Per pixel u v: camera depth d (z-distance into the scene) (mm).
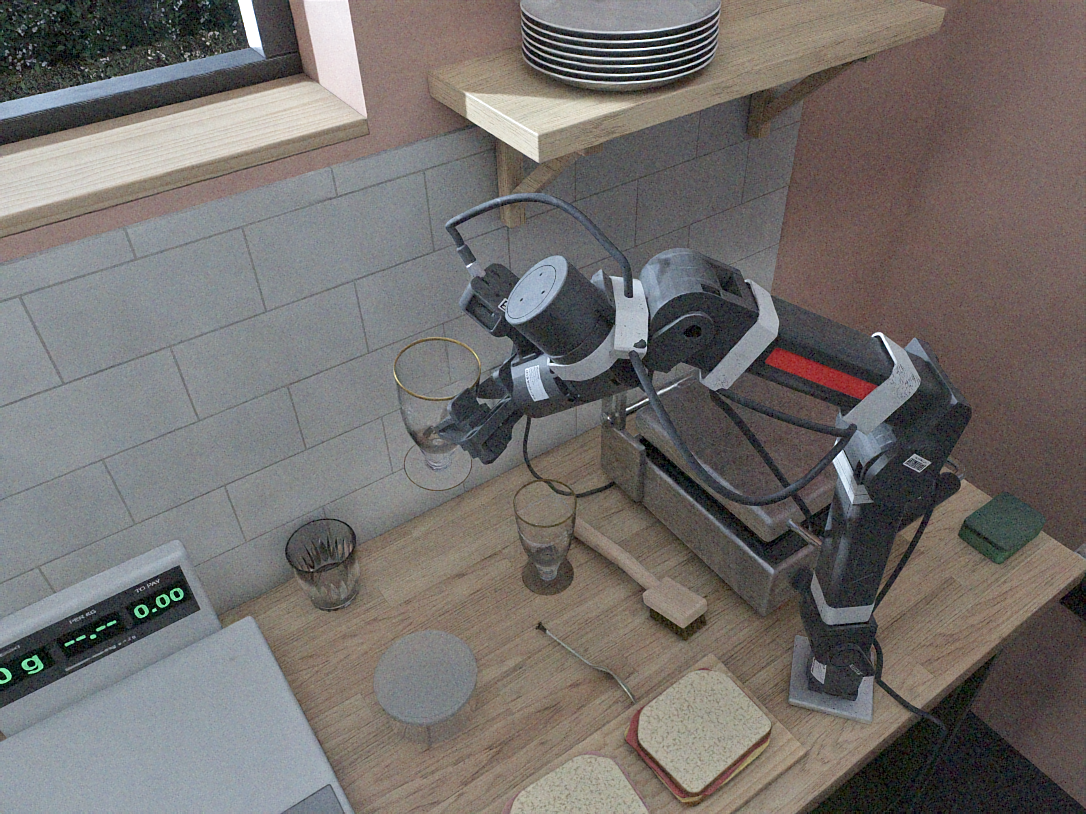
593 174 1059
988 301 1491
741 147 1191
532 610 1086
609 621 1070
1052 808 1764
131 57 4519
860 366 656
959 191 1455
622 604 1089
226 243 832
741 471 1024
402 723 974
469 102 816
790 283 1461
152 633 925
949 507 1199
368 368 1017
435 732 965
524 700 992
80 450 860
